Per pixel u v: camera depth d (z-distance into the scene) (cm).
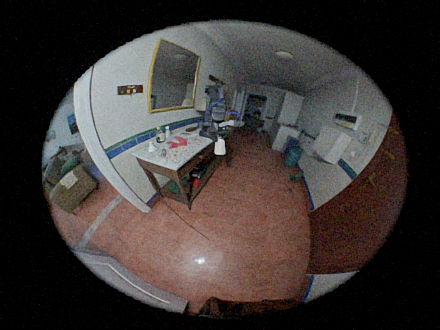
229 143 268.9
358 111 40.7
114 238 50.4
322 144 102.7
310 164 157.3
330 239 50.3
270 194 142.8
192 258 61.4
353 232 30.2
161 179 110.1
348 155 70.2
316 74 73.3
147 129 67.8
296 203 130.1
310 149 149.0
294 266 50.1
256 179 167.9
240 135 356.7
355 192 50.5
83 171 60.8
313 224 91.0
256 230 95.0
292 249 70.6
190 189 114.4
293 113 248.8
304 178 165.1
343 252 23.8
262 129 442.0
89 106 14.5
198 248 72.1
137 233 68.3
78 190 50.8
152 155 61.4
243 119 409.5
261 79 222.9
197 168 131.7
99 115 24.7
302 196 142.8
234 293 27.7
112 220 67.5
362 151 48.1
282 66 96.4
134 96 39.1
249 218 108.1
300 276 35.0
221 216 107.6
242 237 87.3
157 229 80.1
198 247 73.1
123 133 48.4
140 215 87.8
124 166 58.6
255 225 100.5
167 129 80.8
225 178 161.8
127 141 54.4
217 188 142.9
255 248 76.1
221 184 150.2
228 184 151.8
